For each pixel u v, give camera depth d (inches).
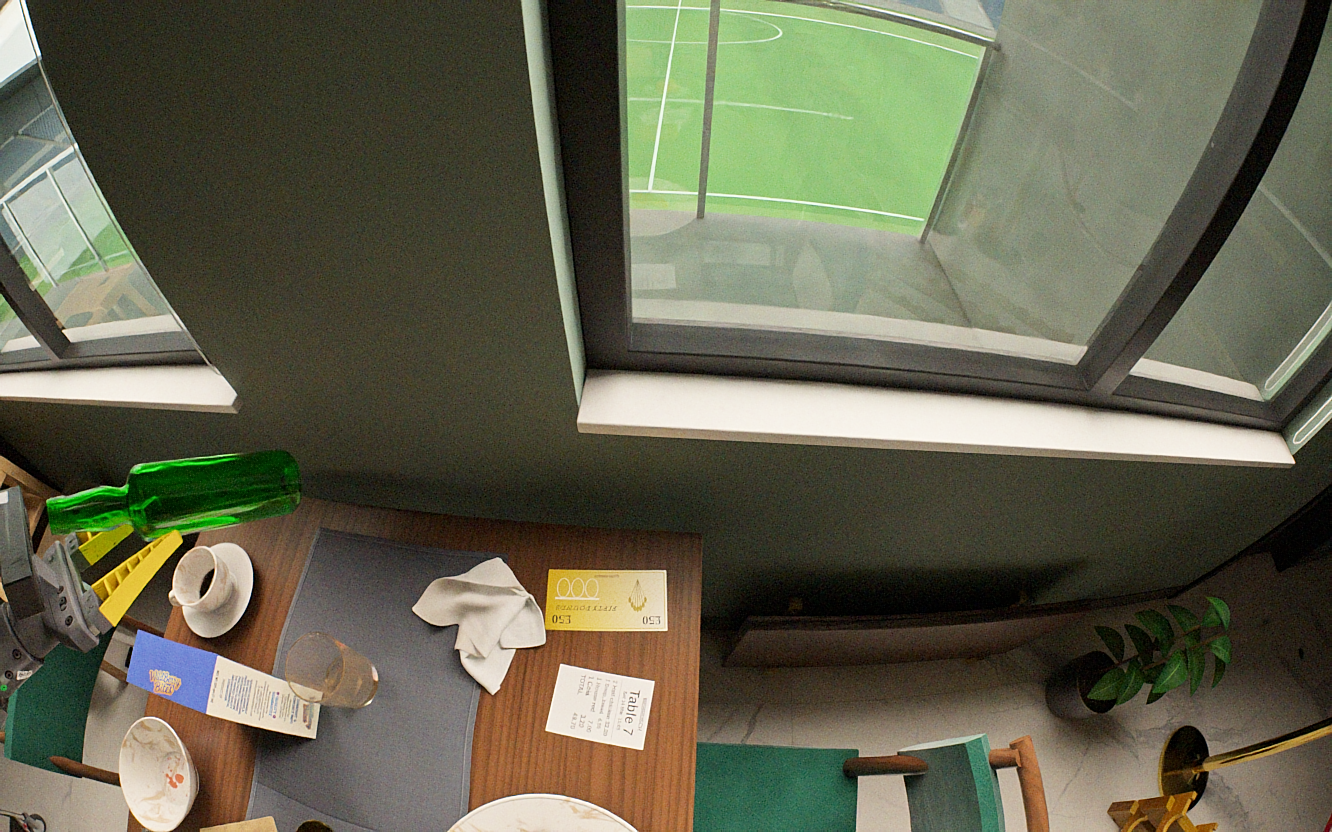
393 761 18.75
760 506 28.58
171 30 7.73
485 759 19.28
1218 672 24.85
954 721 44.41
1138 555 35.53
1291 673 37.38
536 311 17.70
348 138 12.00
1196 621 29.38
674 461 25.20
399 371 20.66
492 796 18.32
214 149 11.48
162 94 9.35
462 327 18.44
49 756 14.55
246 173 12.45
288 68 9.87
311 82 10.37
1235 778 31.43
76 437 29.38
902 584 39.12
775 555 34.37
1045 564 36.08
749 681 48.16
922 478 25.38
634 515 30.31
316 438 25.65
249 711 14.81
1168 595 48.97
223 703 13.46
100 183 11.26
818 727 45.16
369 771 18.31
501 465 26.53
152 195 12.35
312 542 24.86
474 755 19.34
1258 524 31.19
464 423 23.58
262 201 13.43
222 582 21.06
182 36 8.04
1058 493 26.23
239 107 10.51
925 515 28.84
